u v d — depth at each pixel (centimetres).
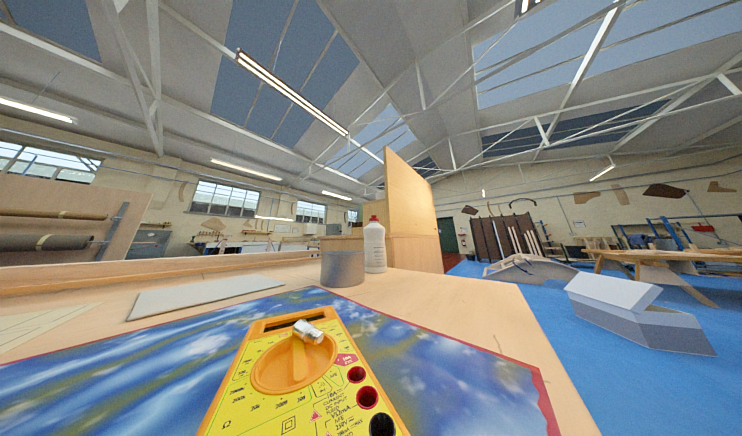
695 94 282.5
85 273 27.6
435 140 549.2
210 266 39.7
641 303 96.8
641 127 376.3
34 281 24.4
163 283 31.1
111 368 10.1
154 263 33.3
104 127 317.5
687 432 52.0
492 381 9.0
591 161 535.0
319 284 29.4
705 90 282.8
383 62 304.7
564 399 8.0
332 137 451.1
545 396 8.1
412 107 409.4
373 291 25.1
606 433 51.9
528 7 122.3
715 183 395.7
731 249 185.5
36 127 283.8
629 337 99.5
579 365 79.9
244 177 523.9
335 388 6.7
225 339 13.0
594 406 60.3
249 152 444.6
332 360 8.3
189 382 9.0
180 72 263.1
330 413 5.8
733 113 314.0
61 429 6.8
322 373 7.5
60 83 248.6
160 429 6.8
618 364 80.3
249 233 503.8
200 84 282.9
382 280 32.0
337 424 5.4
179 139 360.1
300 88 319.3
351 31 256.3
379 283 29.8
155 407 7.7
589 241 469.7
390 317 16.5
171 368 10.0
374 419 5.6
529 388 8.5
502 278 247.0
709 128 354.5
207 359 10.8
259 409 5.9
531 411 7.4
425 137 525.2
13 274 23.5
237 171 506.0
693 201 407.7
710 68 251.7
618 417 56.5
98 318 16.9
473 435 6.5
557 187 567.2
